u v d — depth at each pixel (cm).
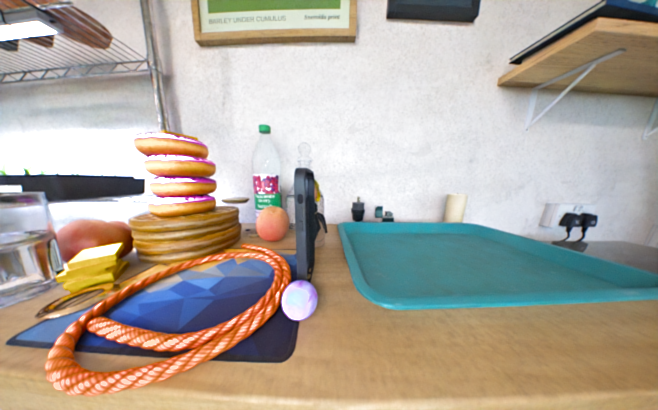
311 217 22.3
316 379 9.5
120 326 11.3
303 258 15.8
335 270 22.3
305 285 13.9
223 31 36.6
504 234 31.0
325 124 43.2
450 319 13.9
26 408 10.2
